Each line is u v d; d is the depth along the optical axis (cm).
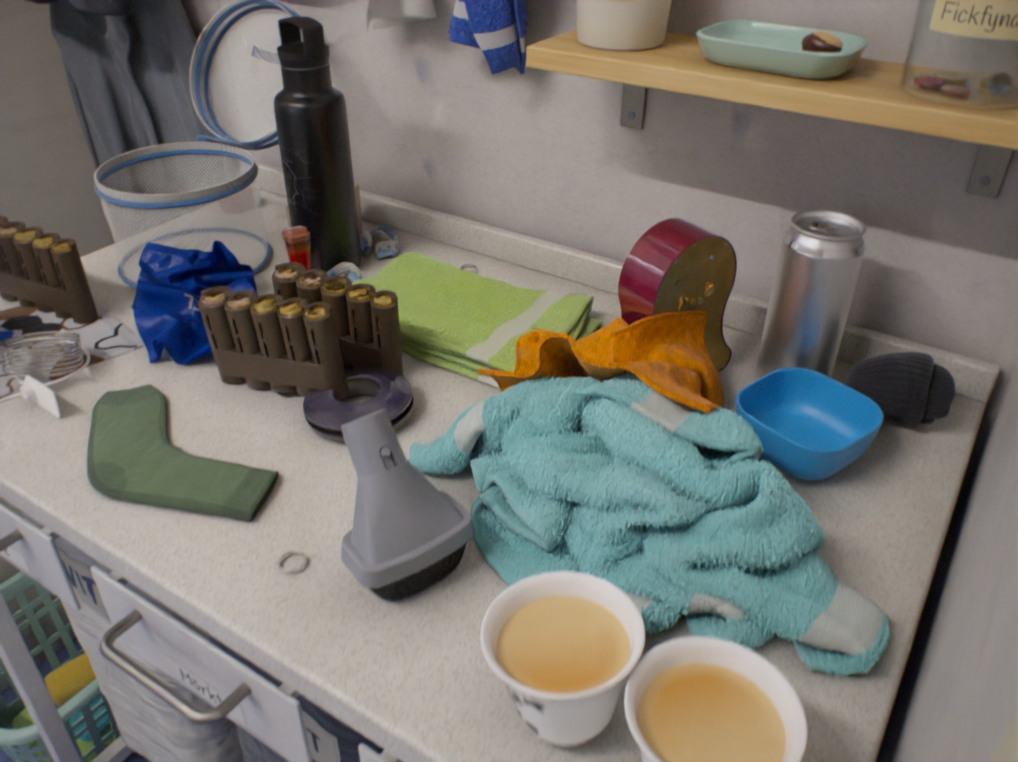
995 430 68.4
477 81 91.9
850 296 70.7
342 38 99.4
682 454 55.8
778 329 73.2
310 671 51.8
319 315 69.2
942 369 70.4
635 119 83.3
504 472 62.4
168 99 117.3
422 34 93.0
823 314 70.5
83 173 135.6
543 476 57.8
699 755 40.8
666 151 83.6
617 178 88.0
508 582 57.1
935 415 70.0
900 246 75.5
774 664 52.4
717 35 70.3
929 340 78.1
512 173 95.1
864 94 60.8
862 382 70.8
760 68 65.2
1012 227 69.8
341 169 88.8
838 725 48.9
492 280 90.2
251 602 56.2
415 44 94.1
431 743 47.8
